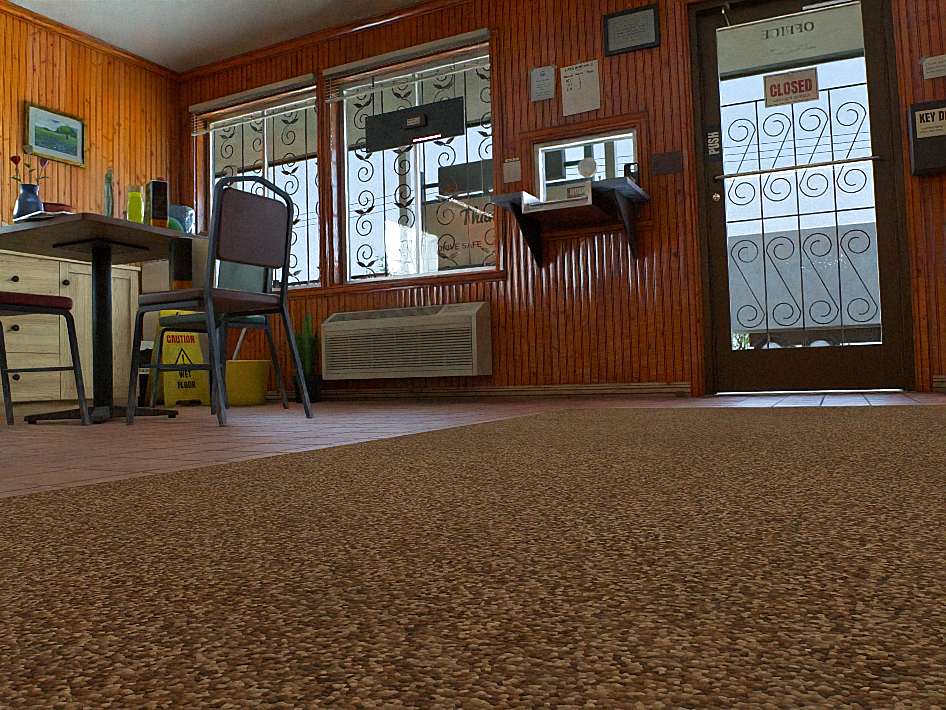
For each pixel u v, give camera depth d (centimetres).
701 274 383.7
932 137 322.0
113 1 433.2
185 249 259.3
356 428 210.3
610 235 401.4
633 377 394.7
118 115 499.3
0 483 107.1
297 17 465.1
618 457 113.9
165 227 286.9
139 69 515.6
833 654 33.0
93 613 42.1
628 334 396.2
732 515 66.0
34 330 388.7
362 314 456.4
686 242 382.1
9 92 429.7
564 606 41.7
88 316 419.3
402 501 79.4
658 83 390.6
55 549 59.0
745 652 33.8
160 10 447.3
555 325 414.5
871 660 32.1
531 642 36.2
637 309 394.4
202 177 542.8
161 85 533.2
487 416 252.1
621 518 66.7
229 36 486.9
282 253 272.6
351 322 451.0
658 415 214.9
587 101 407.4
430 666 33.5
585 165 414.0
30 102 439.8
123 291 441.2
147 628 39.4
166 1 436.9
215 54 513.3
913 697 28.1
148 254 323.4
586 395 404.3
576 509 71.8
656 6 389.6
